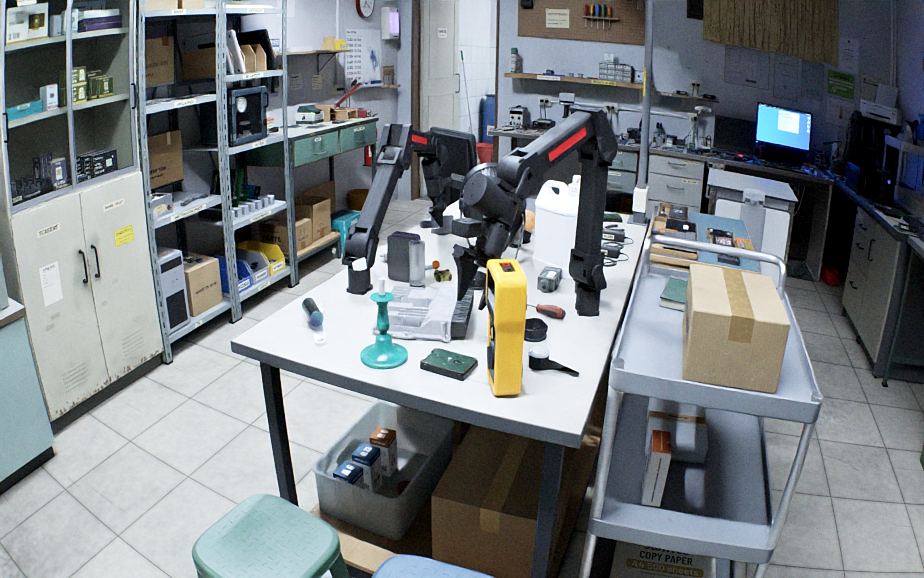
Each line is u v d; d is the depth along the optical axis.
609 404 1.063
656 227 1.940
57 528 1.538
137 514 1.706
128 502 1.751
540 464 1.443
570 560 1.679
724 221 2.078
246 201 3.348
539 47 4.894
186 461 2.020
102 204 2.167
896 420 2.186
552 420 1.004
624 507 1.202
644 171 2.149
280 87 3.900
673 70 4.497
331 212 4.612
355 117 4.308
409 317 1.295
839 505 1.745
